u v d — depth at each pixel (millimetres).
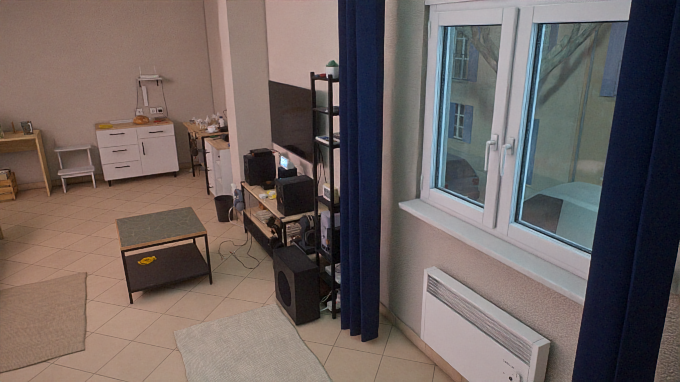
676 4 1034
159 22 5985
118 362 2711
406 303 2868
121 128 5705
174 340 2901
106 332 2986
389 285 3017
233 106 4346
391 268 2960
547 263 1864
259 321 3077
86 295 3402
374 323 2810
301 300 2979
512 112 1888
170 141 6022
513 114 1885
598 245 1299
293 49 3785
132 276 3436
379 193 2632
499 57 1902
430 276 2466
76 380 2572
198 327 3015
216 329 2998
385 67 2661
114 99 5989
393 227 2860
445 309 2357
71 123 5837
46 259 3975
